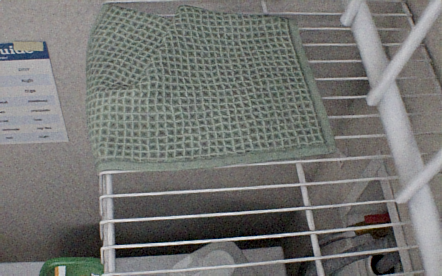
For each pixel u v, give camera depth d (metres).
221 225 1.326
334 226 1.032
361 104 0.877
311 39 0.758
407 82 0.713
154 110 0.542
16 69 0.734
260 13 0.644
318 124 0.563
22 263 0.921
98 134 0.536
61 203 1.122
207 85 0.572
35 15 0.652
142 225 1.271
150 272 0.467
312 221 0.511
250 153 0.537
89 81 0.580
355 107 0.903
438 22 0.622
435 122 0.645
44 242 1.304
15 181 1.017
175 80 0.559
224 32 0.605
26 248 1.329
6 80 0.751
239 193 1.175
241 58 0.597
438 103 0.636
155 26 0.603
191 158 0.528
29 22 0.661
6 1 0.625
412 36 0.106
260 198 1.212
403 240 0.734
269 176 1.120
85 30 0.689
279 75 0.589
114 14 0.610
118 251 1.409
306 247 1.223
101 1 0.649
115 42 0.591
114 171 0.515
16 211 1.133
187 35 0.585
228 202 1.210
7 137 0.879
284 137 0.551
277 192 1.195
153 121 0.541
